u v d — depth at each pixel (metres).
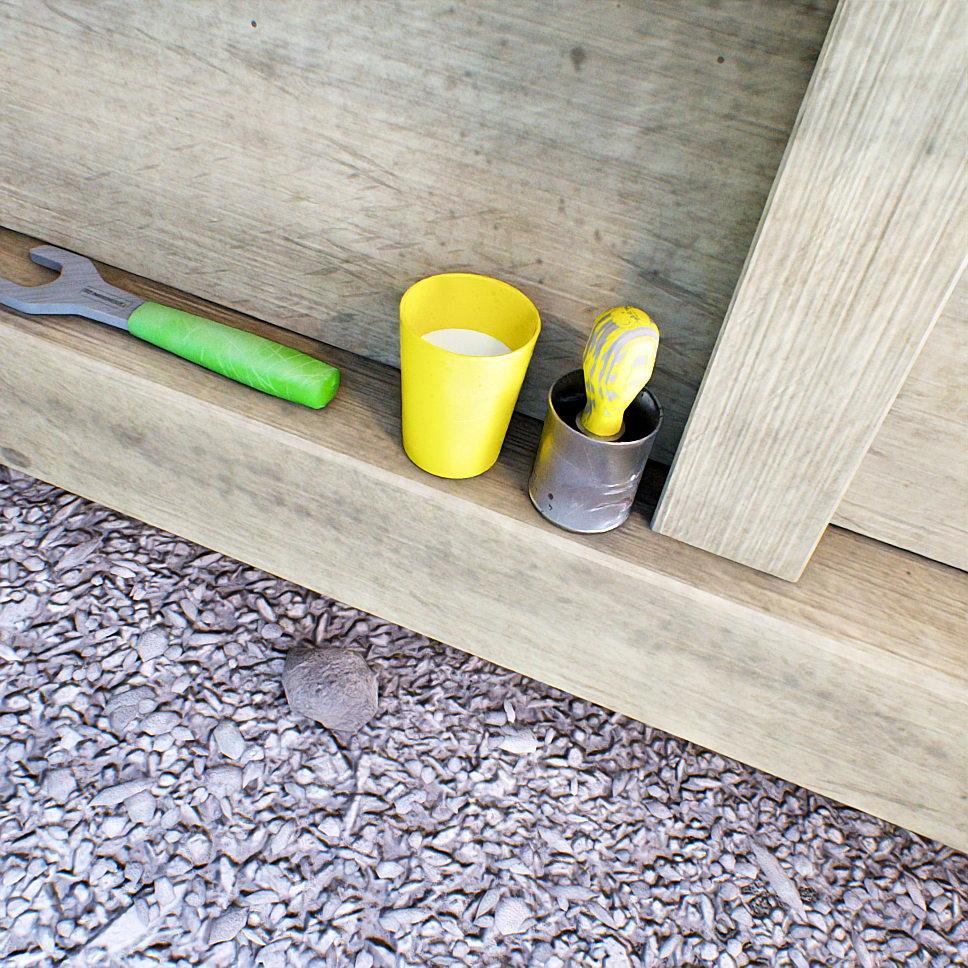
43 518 0.646
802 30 0.409
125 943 0.473
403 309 0.497
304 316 0.600
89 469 0.632
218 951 0.476
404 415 0.535
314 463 0.553
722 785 0.579
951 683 0.496
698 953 0.508
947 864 0.564
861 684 0.510
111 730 0.548
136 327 0.578
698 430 0.488
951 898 0.550
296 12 0.482
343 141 0.517
